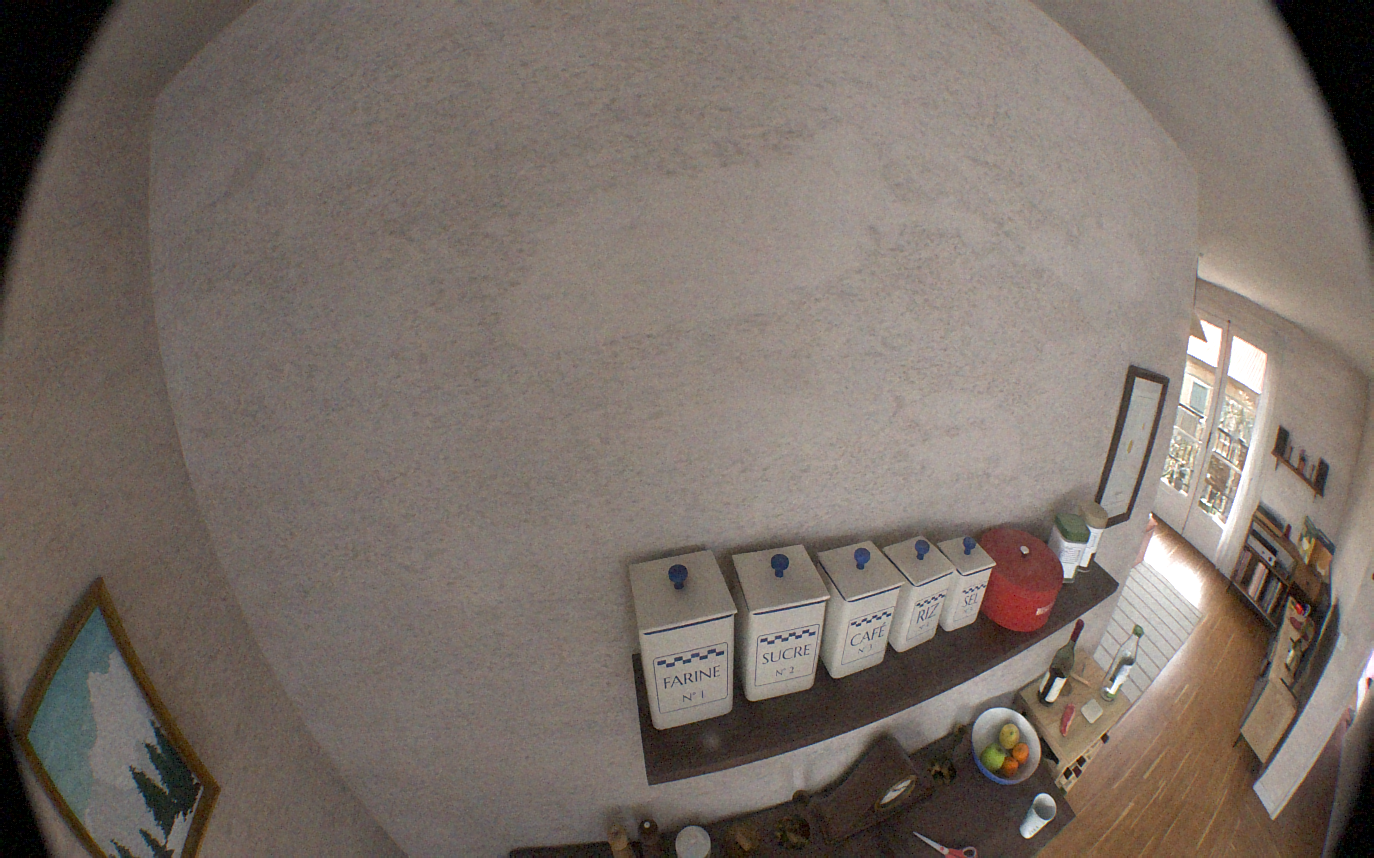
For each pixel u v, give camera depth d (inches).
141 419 11.91
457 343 19.71
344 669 25.46
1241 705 47.54
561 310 20.31
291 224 14.67
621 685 30.41
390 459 21.01
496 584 25.31
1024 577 26.75
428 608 24.99
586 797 35.46
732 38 16.33
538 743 31.46
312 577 22.31
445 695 27.97
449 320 19.18
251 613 21.97
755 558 26.13
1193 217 24.75
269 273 15.16
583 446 23.21
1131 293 26.83
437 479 22.09
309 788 24.68
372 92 13.47
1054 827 31.39
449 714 28.75
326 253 16.00
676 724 24.27
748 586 24.12
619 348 21.63
